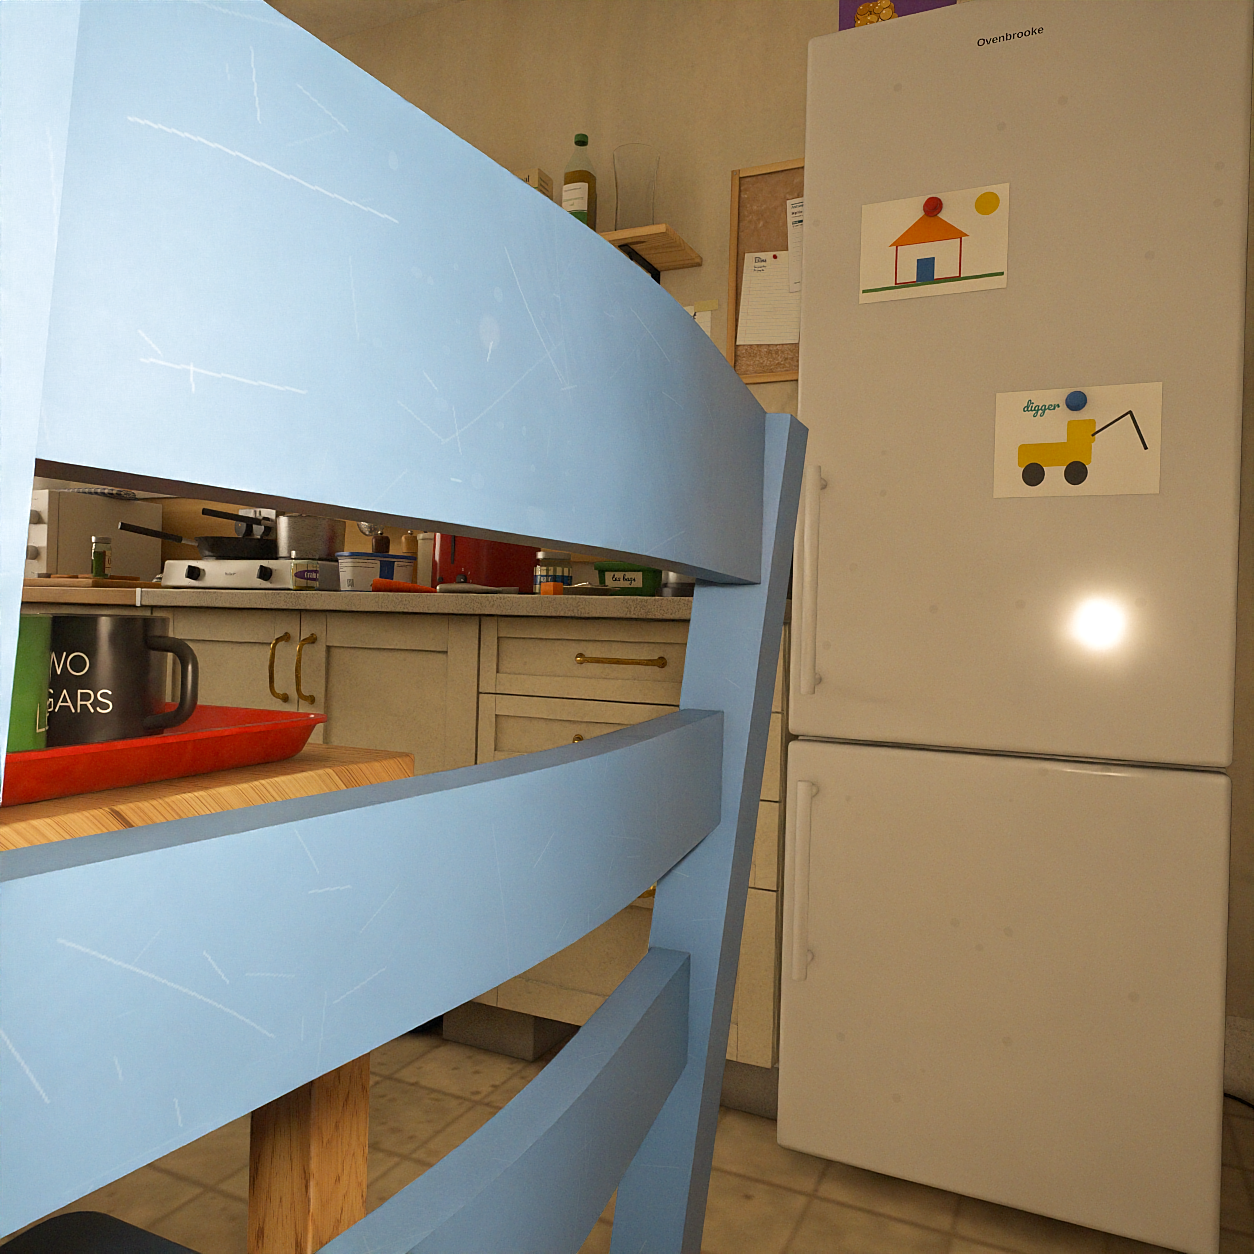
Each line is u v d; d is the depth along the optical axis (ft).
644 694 5.630
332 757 2.308
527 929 0.809
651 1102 1.262
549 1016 5.868
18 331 0.380
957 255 4.670
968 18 4.665
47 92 0.378
